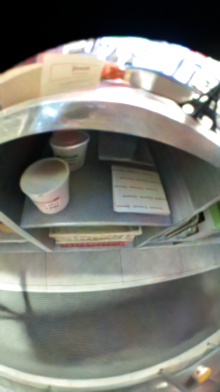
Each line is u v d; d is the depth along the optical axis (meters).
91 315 0.804
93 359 0.698
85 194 0.387
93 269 0.890
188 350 0.872
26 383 0.359
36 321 0.686
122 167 0.440
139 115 0.075
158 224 0.429
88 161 0.426
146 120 0.080
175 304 0.966
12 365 0.450
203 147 0.103
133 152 0.483
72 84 0.063
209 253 1.202
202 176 0.274
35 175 0.240
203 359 0.683
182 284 1.029
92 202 0.386
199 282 1.082
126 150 0.477
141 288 0.938
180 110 0.107
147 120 0.080
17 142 0.197
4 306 0.634
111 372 0.685
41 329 0.679
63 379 0.561
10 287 0.693
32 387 0.336
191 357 0.852
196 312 0.994
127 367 0.726
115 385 0.617
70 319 0.759
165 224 0.434
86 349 0.715
